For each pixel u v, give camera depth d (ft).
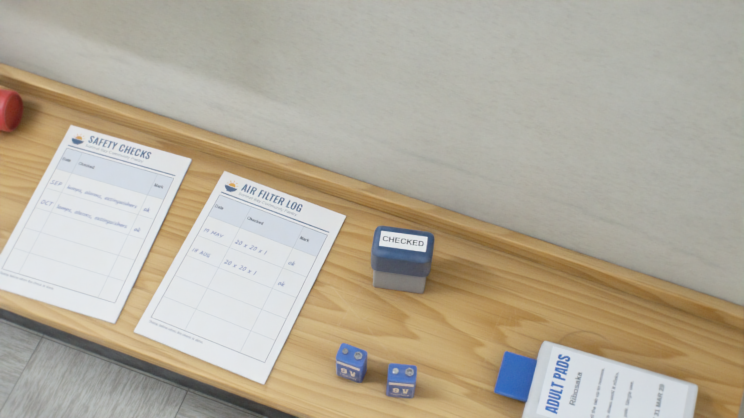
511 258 3.541
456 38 2.762
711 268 3.258
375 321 3.425
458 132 3.125
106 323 3.406
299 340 3.389
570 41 2.614
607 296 3.480
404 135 3.243
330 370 3.342
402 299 3.463
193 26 3.151
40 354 6.565
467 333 3.410
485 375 3.343
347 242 3.560
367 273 3.506
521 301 3.467
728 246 3.124
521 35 2.661
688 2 2.366
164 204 3.607
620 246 3.339
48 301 3.429
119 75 3.558
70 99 3.732
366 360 3.251
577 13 2.522
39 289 3.449
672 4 2.388
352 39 2.926
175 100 3.566
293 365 3.348
